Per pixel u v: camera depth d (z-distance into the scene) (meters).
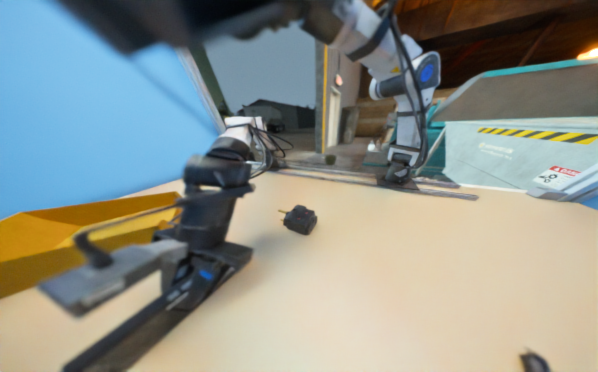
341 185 0.493
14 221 0.249
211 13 0.059
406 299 0.173
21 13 0.285
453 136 1.273
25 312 0.174
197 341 0.145
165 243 0.132
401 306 0.167
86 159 0.391
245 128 0.258
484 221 0.298
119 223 0.098
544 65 1.153
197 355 0.136
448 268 0.207
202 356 0.136
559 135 0.555
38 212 0.273
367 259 0.225
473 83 1.382
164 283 0.156
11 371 0.131
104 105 0.398
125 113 0.435
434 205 0.360
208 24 0.054
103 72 0.385
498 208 0.339
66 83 0.342
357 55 0.189
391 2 0.136
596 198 0.325
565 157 0.521
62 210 0.290
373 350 0.135
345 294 0.180
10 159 0.306
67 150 0.363
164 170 0.556
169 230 0.180
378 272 0.205
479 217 0.310
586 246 0.234
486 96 1.399
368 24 0.154
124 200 0.339
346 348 0.137
